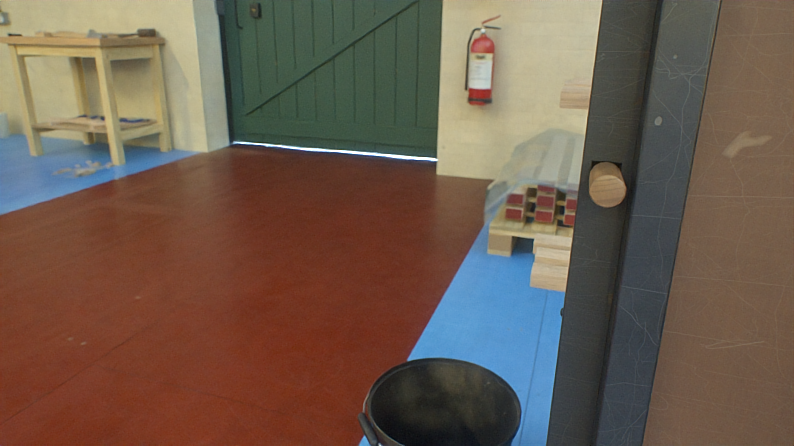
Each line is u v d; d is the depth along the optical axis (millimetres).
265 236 2595
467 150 3611
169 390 1494
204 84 4169
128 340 1728
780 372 455
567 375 540
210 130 4300
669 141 431
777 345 451
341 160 4087
